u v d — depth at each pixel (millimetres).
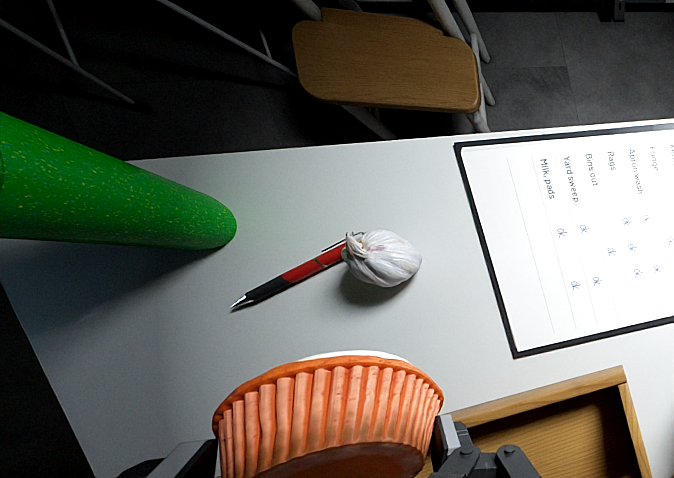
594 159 276
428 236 256
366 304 250
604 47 950
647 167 287
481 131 790
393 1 772
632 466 304
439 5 600
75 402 216
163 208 185
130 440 225
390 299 254
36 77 690
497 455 130
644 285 296
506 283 268
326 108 810
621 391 257
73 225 157
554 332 281
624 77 970
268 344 238
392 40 638
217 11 747
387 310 254
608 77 960
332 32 615
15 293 205
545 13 906
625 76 971
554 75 925
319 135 811
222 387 234
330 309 245
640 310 297
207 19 744
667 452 321
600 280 286
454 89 670
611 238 285
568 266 279
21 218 142
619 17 938
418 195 252
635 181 286
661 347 310
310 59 611
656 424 316
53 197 146
